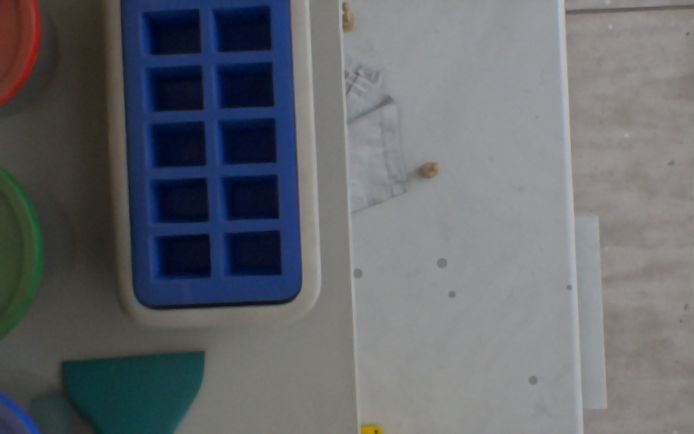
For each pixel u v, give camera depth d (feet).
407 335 4.249
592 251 4.302
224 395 2.117
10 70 1.850
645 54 7.036
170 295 1.998
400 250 4.249
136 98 1.998
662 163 7.036
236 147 2.098
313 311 2.117
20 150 2.117
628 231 7.036
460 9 4.249
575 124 7.036
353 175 4.214
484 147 4.249
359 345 4.249
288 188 1.998
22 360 2.117
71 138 2.117
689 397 7.036
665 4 7.036
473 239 4.249
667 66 7.036
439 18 4.249
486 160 4.249
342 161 2.117
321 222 2.117
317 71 2.117
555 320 4.249
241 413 2.117
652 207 7.036
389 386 4.249
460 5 4.249
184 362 2.100
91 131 2.117
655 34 7.036
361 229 4.249
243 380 2.117
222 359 2.117
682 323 7.036
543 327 4.249
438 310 4.249
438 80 4.249
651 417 7.036
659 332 7.036
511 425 4.249
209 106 1.998
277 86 1.998
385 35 4.249
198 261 2.098
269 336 2.117
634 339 7.036
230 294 1.998
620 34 7.036
